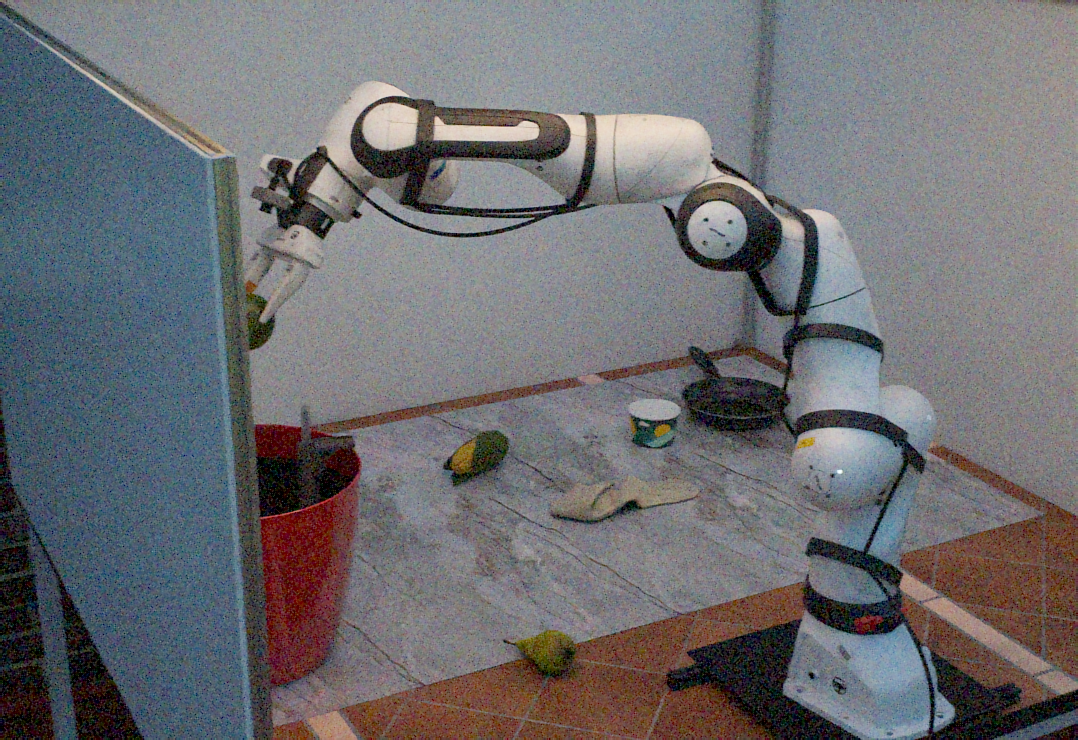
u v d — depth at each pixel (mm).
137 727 1971
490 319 2939
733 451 2745
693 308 3163
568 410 2915
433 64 2708
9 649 3166
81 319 1808
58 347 1976
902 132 2733
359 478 2002
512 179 2860
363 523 2467
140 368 1575
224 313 1289
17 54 1882
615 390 3012
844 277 1818
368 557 2360
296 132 2629
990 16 2501
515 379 3013
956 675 2020
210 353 1324
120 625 1921
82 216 1702
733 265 1790
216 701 1527
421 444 2760
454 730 1938
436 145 1815
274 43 2559
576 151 1828
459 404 2940
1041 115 2441
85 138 1621
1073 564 2365
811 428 1818
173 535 1571
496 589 2272
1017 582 2310
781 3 2973
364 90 1942
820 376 1831
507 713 1974
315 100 2626
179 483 1508
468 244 2862
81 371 1864
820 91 2914
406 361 2882
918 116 2690
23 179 1994
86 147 1624
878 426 1810
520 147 1811
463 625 2175
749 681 2002
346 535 1986
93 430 1860
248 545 1378
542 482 2617
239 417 1332
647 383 3049
